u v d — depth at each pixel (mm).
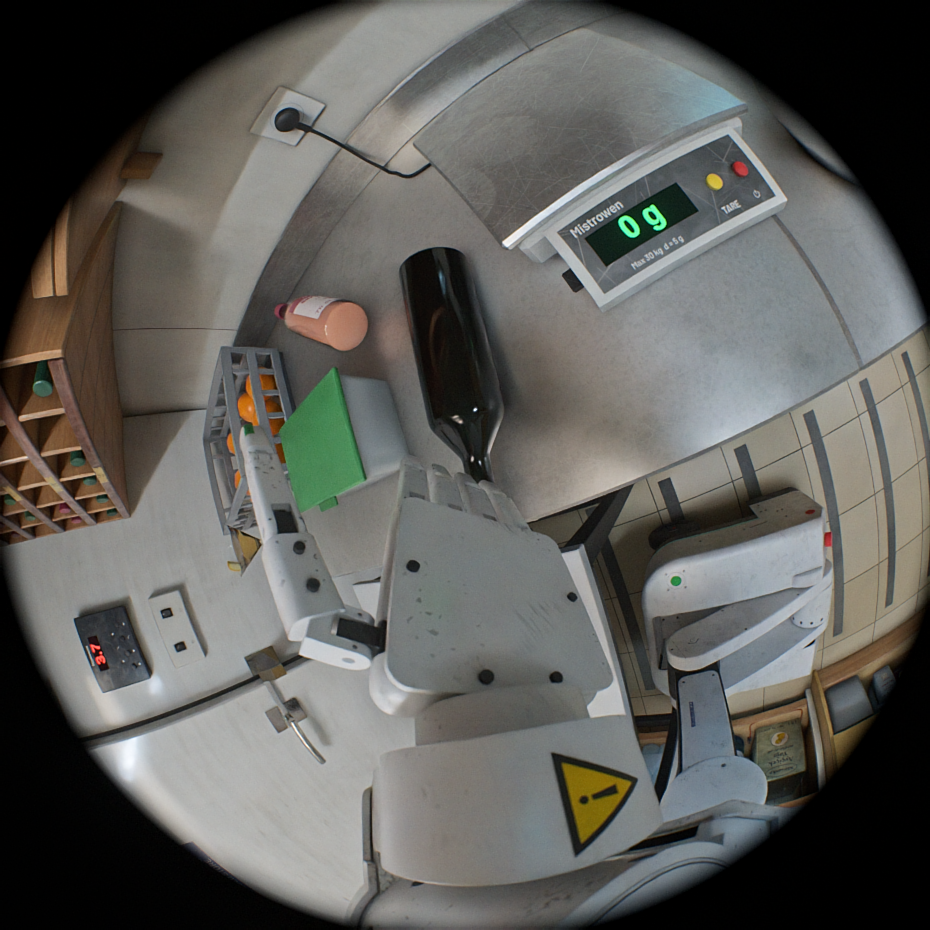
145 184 153
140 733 238
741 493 807
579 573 397
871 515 463
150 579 489
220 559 670
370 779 588
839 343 121
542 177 187
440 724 60
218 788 295
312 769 503
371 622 85
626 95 119
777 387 168
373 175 378
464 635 83
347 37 110
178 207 235
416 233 350
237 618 639
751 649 510
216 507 675
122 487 441
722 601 579
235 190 280
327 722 616
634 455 250
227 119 155
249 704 498
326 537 578
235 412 471
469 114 205
